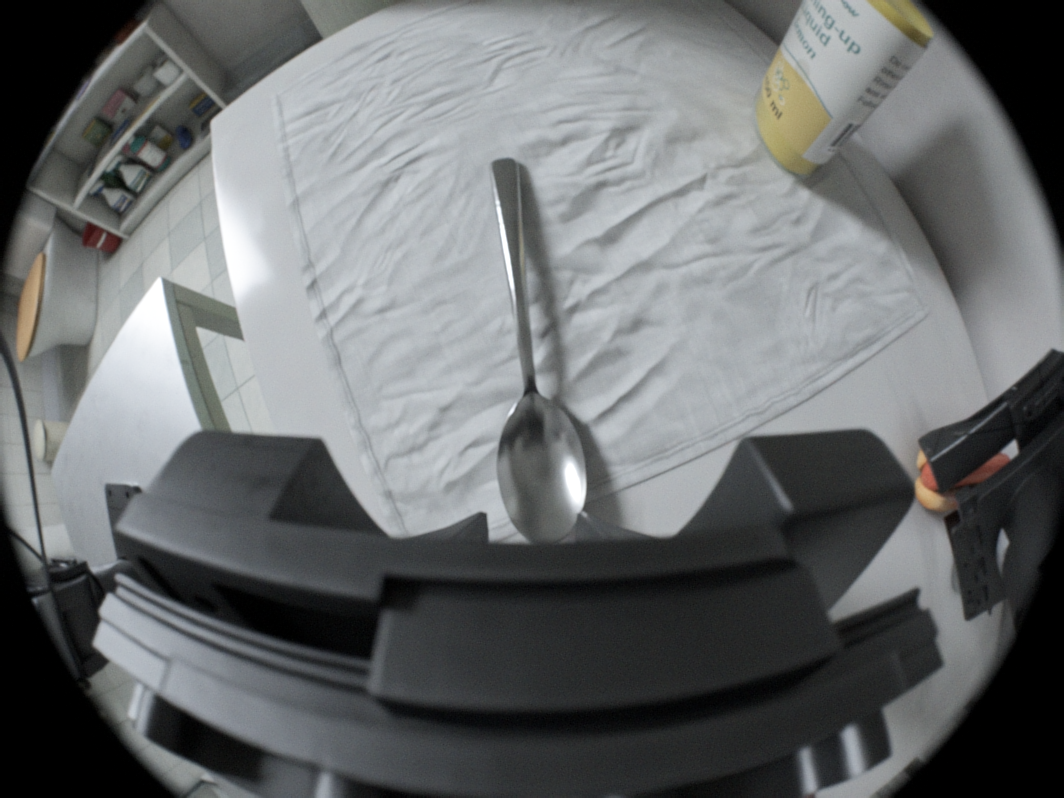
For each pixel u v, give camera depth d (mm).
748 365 206
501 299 216
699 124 221
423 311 218
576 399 209
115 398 251
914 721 162
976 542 98
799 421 202
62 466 252
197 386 258
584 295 213
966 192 153
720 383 206
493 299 216
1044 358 78
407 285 219
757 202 214
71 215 925
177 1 544
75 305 985
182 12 614
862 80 111
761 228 212
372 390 215
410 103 233
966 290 195
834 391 202
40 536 87
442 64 236
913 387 198
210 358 1070
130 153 953
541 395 201
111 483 233
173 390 245
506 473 200
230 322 357
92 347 1133
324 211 228
